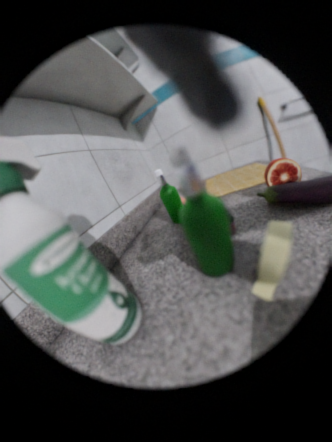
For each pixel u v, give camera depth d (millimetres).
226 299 69
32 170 65
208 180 455
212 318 60
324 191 51
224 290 78
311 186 66
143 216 349
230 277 87
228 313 57
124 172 362
